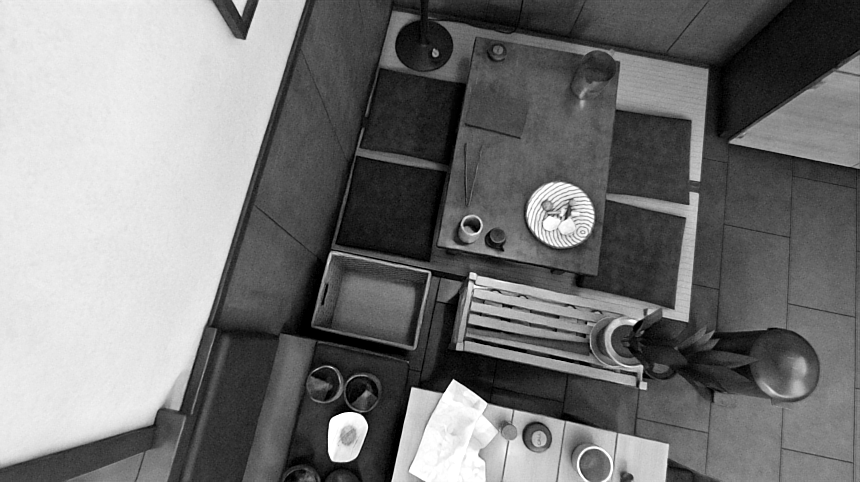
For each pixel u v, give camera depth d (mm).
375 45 2116
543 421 1235
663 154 2089
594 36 2236
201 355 1017
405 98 2147
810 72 1630
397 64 2242
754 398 1916
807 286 2018
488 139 1804
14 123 502
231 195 1037
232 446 1209
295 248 1565
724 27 2013
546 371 1939
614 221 2022
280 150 1264
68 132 574
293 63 1200
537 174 1773
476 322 1538
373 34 2036
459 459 1161
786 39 1797
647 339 1338
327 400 1419
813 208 2095
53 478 651
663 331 1265
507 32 2274
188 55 781
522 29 2286
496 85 1854
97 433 743
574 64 1875
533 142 1801
